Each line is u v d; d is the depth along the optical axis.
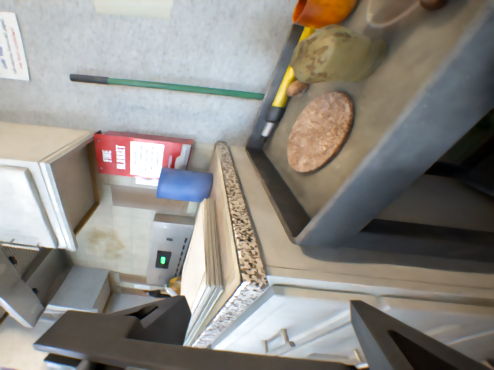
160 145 0.757
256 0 0.524
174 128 0.779
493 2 0.126
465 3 0.185
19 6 0.574
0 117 0.811
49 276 1.293
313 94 0.429
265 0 0.522
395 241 0.290
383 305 0.305
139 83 0.621
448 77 0.154
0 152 0.576
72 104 0.753
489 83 0.154
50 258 1.268
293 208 0.386
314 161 0.367
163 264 1.256
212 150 0.816
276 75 0.528
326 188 0.342
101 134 0.751
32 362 1.300
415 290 0.298
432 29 0.213
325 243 0.295
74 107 0.760
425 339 0.065
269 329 0.394
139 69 0.659
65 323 0.076
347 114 0.306
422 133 0.184
